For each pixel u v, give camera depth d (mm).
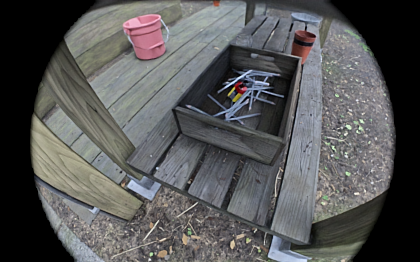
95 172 387
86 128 343
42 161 253
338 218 282
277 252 522
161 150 489
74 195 343
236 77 613
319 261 494
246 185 414
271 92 589
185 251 544
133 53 1485
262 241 553
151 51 1316
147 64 1325
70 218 608
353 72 1193
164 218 615
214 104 571
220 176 432
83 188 364
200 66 1255
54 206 636
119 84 1170
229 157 465
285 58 586
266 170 437
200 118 402
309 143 482
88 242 556
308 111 564
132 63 1361
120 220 566
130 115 961
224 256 532
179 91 1077
